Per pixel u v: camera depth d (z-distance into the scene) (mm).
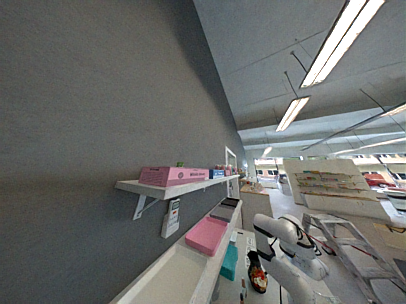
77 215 193
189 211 507
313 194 3076
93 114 235
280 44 1473
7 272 135
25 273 145
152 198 338
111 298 218
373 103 2447
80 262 189
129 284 249
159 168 220
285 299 429
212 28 1327
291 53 1557
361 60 1650
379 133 3856
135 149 311
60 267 170
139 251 280
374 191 4780
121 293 230
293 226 382
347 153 5707
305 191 3407
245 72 1903
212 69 1500
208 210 700
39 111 173
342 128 4107
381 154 5235
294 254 416
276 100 2618
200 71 984
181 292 233
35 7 185
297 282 314
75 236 188
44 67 184
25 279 144
